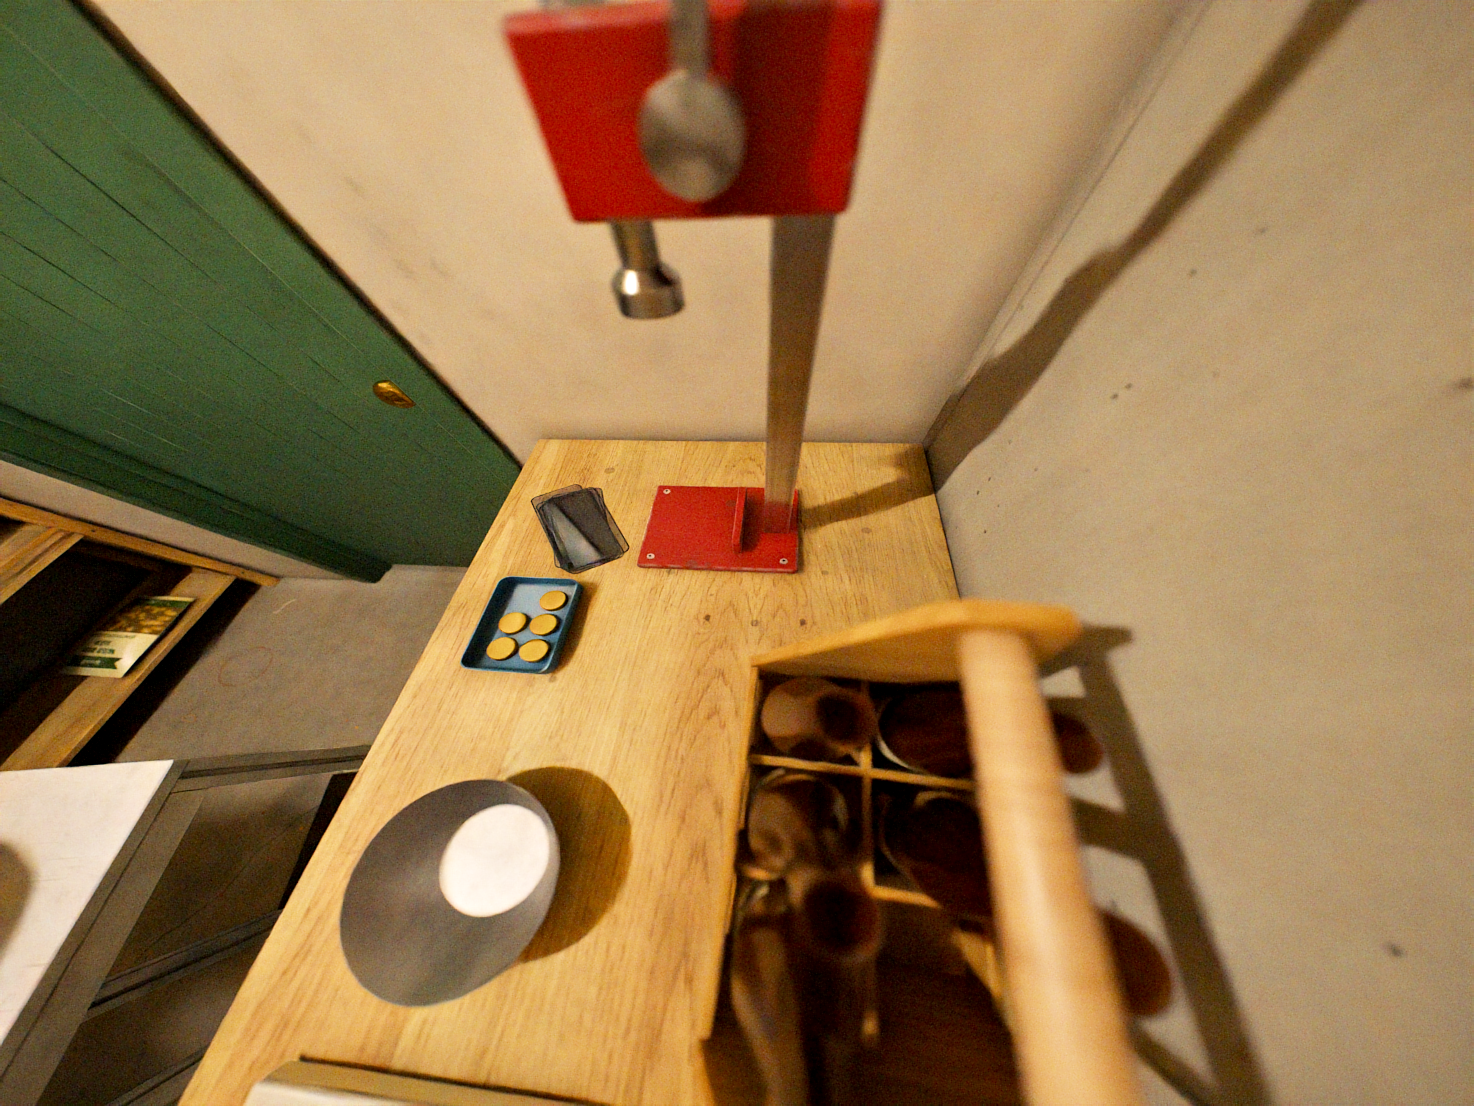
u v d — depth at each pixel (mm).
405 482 926
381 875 291
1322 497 153
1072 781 266
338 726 1211
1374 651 138
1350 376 147
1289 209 168
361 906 276
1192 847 191
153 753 1195
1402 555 133
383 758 369
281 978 290
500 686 401
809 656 216
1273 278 172
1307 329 160
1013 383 359
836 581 448
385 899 287
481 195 327
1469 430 121
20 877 389
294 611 1445
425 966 264
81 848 400
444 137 295
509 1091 255
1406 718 130
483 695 397
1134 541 231
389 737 379
